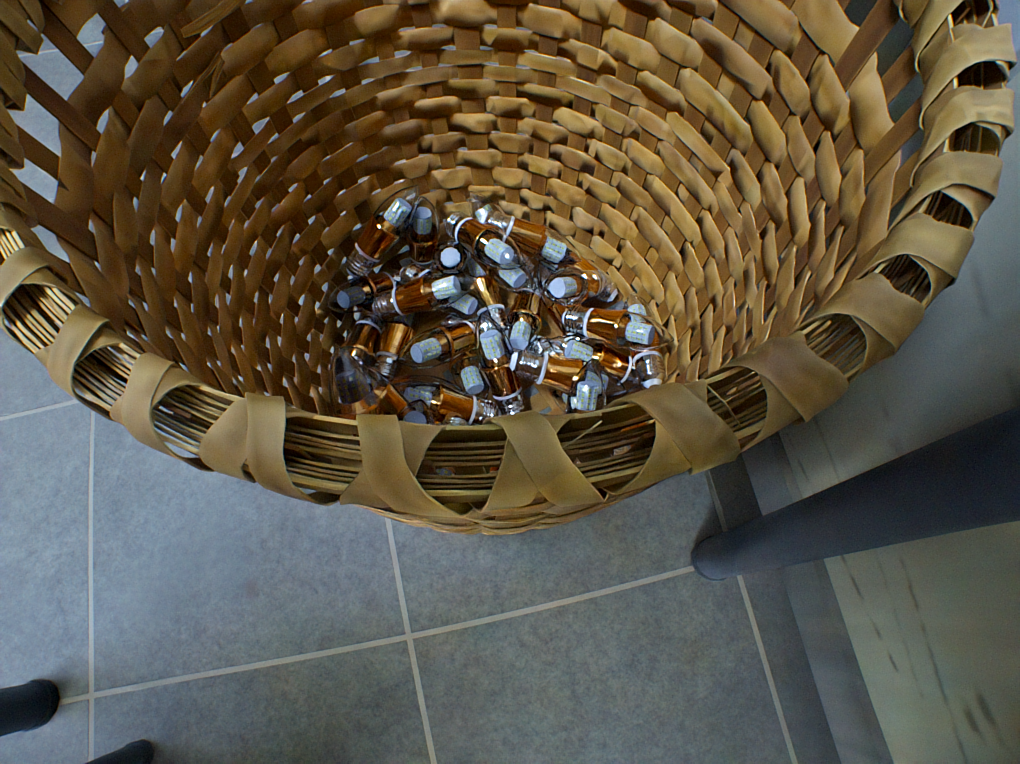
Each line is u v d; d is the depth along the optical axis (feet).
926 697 1.131
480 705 1.542
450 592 1.653
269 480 0.448
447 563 1.682
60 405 1.871
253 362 1.357
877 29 0.806
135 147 0.956
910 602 1.136
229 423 0.458
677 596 1.639
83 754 1.490
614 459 0.498
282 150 1.390
